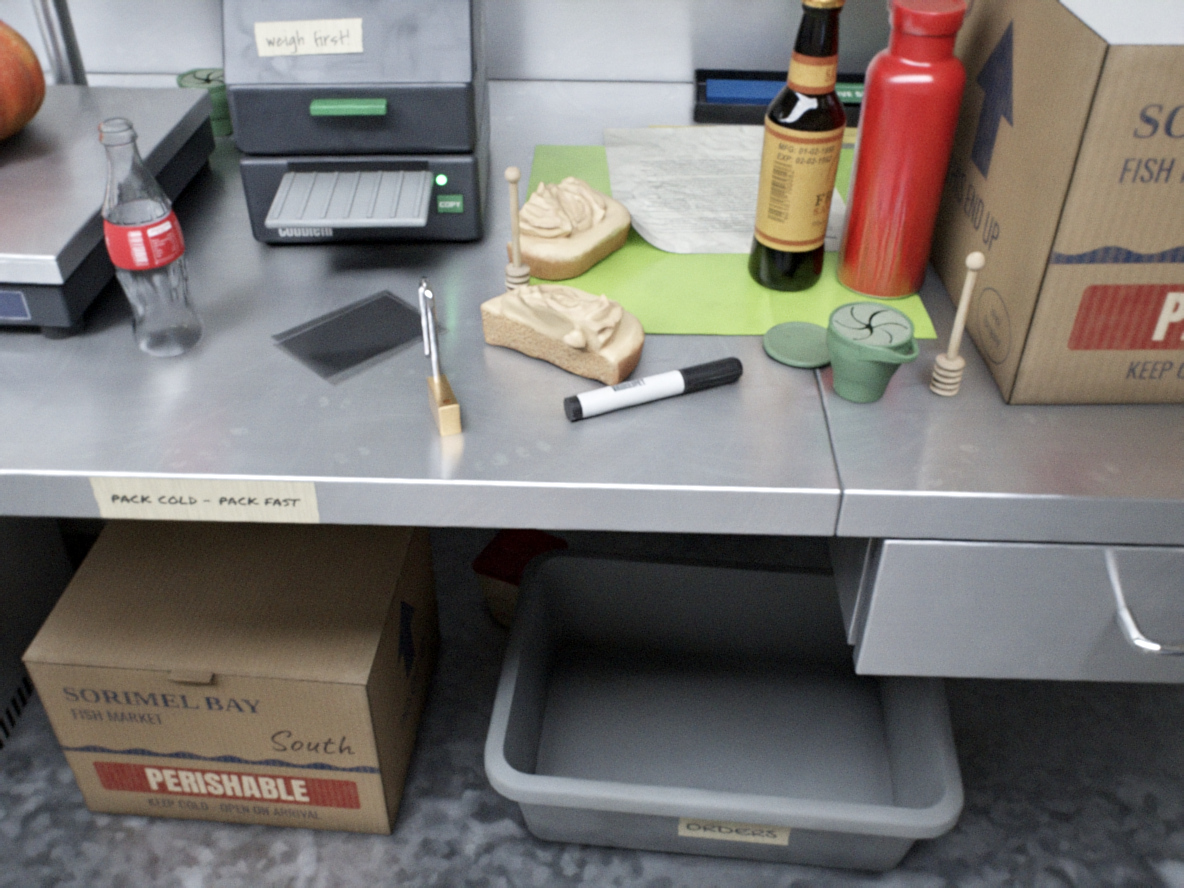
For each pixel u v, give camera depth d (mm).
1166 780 1367
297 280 958
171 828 1308
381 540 1310
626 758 1382
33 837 1298
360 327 899
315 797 1268
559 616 1490
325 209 898
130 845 1290
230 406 814
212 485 755
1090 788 1357
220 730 1211
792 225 903
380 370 851
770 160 884
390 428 794
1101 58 670
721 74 1306
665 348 877
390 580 1258
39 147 977
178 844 1292
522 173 1129
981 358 868
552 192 968
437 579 1632
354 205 905
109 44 1323
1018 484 749
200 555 1290
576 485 747
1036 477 755
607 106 1270
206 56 1328
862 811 1156
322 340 884
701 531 767
